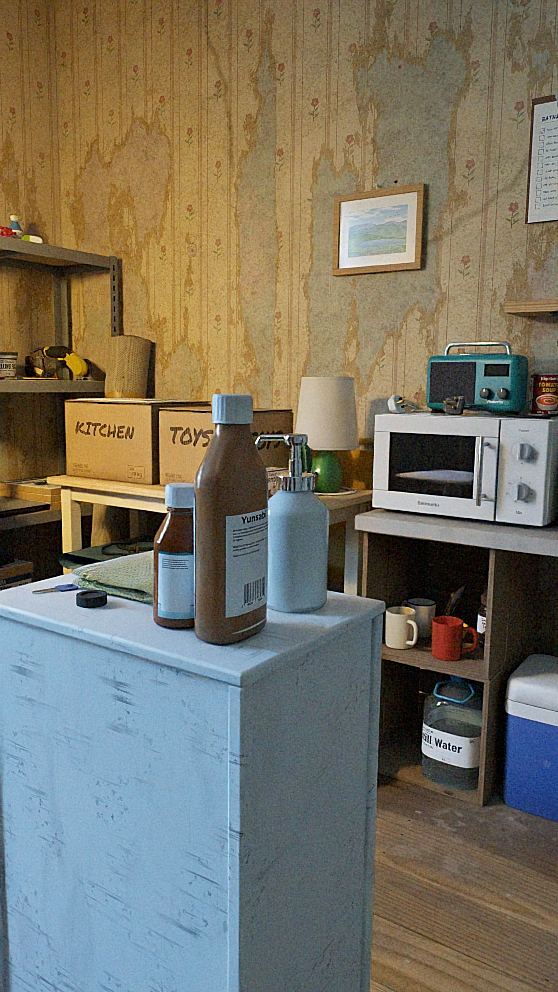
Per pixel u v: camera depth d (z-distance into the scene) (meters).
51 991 0.859
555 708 1.801
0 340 2.954
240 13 2.536
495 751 1.949
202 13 2.623
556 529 1.813
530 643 2.140
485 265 2.169
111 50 2.878
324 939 0.822
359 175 2.358
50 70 3.027
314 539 0.794
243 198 2.614
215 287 2.727
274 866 0.720
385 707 2.185
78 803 0.792
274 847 0.717
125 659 0.725
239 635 0.705
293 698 0.720
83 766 0.780
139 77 2.815
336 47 2.353
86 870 0.797
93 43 2.926
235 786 0.655
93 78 2.947
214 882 0.691
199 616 0.702
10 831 0.869
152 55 2.769
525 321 2.123
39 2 2.956
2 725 0.854
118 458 2.392
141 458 2.338
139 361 2.836
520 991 1.324
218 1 2.580
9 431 3.027
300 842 0.757
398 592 2.185
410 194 2.256
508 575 1.903
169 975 0.741
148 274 2.902
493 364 1.956
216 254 2.707
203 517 0.685
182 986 0.732
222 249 2.690
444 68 2.171
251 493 0.698
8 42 2.862
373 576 2.044
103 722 0.754
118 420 2.373
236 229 2.646
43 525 3.210
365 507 2.263
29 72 2.949
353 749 0.836
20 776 0.845
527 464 1.770
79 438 2.480
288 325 2.569
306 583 0.797
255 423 2.162
